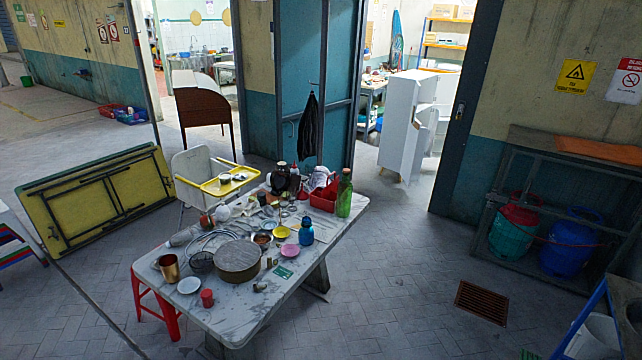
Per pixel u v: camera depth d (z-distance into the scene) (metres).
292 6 2.202
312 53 2.510
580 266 2.271
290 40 2.298
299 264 1.445
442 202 3.074
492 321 2.053
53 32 6.351
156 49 9.783
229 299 1.257
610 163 1.856
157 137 3.226
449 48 5.677
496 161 2.653
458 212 3.028
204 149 2.384
